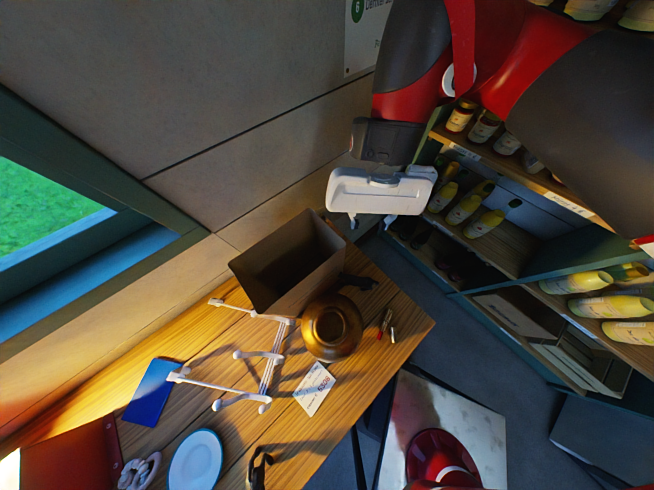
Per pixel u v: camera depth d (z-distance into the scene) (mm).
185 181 294
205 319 516
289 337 488
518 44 183
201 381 448
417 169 281
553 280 739
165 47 191
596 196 149
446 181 960
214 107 253
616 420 851
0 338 270
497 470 467
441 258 1211
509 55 188
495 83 209
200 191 322
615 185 136
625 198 133
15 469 300
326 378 441
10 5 133
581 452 855
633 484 699
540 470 945
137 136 222
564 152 161
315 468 373
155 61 193
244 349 478
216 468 368
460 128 660
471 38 163
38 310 288
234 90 255
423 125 216
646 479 688
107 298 332
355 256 593
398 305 517
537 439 998
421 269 1437
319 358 381
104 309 355
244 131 306
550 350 951
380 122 214
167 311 488
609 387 862
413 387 551
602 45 144
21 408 386
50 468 324
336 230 642
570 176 163
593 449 836
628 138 127
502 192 906
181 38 194
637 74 127
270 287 505
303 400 423
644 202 125
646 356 667
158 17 176
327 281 457
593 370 957
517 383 1114
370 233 1554
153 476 354
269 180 410
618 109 131
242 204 405
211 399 431
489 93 219
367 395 426
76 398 440
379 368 449
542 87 170
